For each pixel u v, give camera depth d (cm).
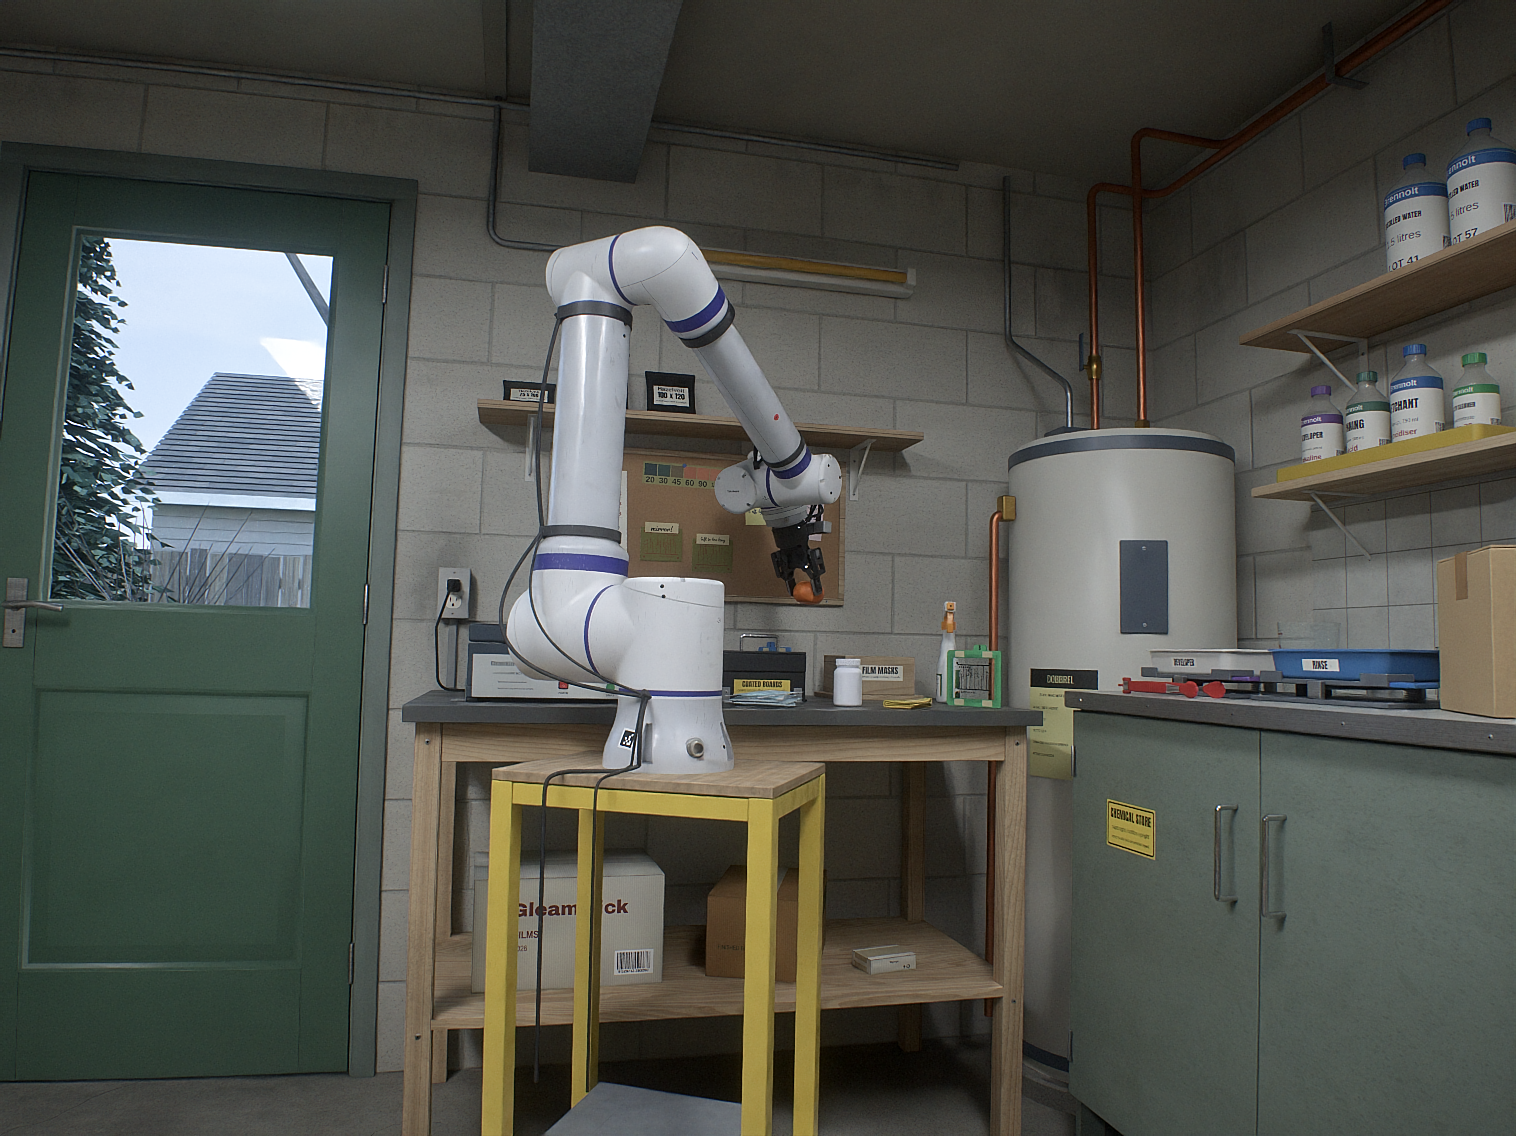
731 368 177.5
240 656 219.6
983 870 256.3
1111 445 218.1
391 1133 192.2
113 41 217.6
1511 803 108.9
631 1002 182.3
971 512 262.8
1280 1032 141.3
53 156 216.0
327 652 223.9
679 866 238.5
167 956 212.3
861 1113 207.7
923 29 212.3
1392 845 124.5
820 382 255.7
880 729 193.5
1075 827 198.1
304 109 230.9
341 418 228.3
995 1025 197.0
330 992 218.6
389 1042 220.5
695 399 247.8
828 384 256.2
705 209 252.0
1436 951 117.1
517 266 240.0
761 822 132.7
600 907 171.3
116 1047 207.6
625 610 151.5
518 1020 173.5
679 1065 230.6
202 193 224.5
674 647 147.5
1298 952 139.0
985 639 261.0
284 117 229.7
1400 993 121.7
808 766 157.9
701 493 245.3
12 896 205.1
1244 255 243.4
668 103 244.9
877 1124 202.7
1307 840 138.7
